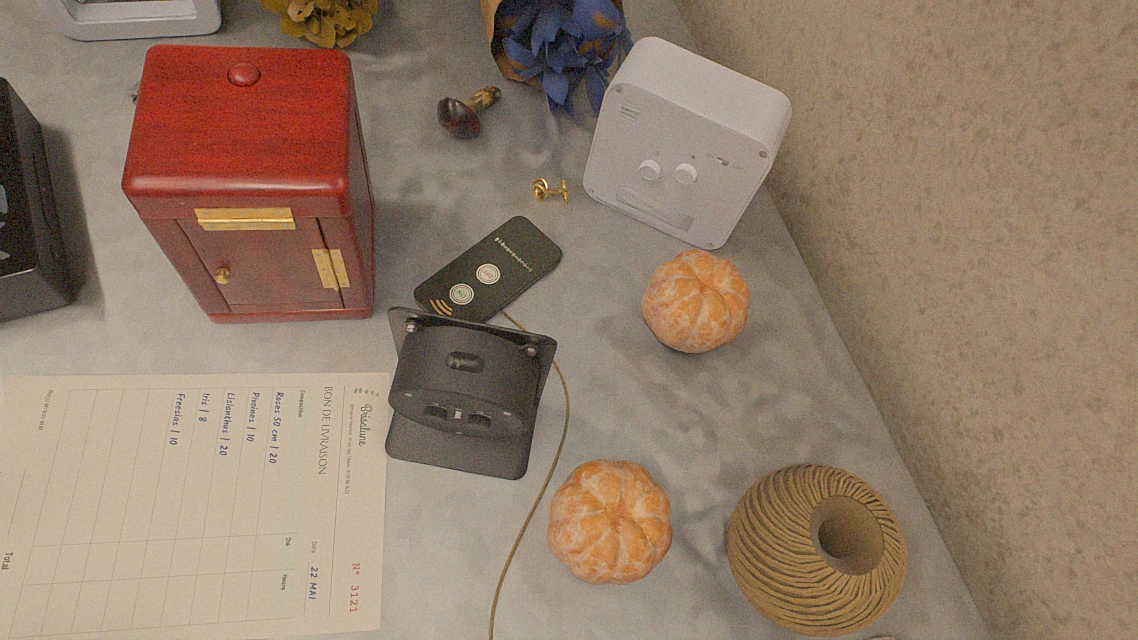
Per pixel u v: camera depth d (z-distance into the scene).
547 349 0.342
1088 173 0.322
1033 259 0.357
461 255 0.458
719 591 0.393
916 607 0.406
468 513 0.391
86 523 0.360
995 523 0.414
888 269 0.458
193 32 0.514
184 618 0.347
